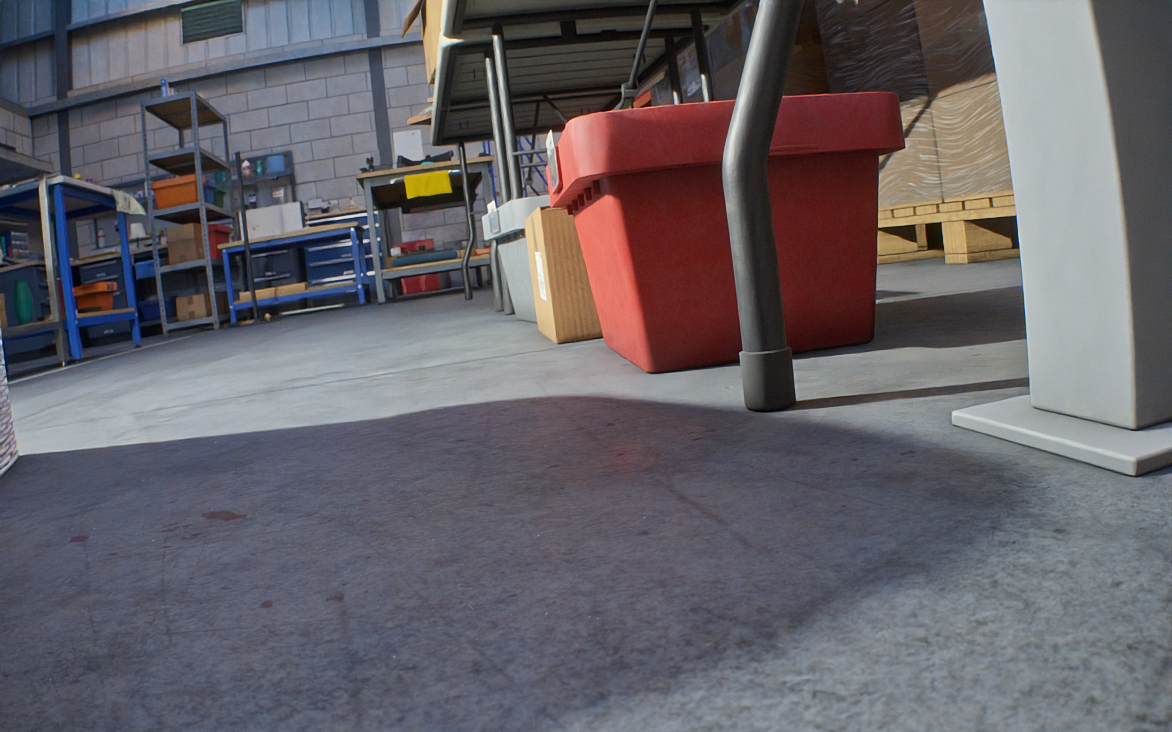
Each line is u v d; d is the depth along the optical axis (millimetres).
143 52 8848
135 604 310
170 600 313
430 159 5853
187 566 357
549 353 1075
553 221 1157
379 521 403
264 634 273
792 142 721
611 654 235
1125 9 315
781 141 720
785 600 255
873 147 729
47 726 205
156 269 6073
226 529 415
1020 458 357
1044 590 225
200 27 8959
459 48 2248
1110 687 166
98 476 605
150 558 373
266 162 9093
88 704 220
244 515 441
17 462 729
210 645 265
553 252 1161
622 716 200
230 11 9006
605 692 213
